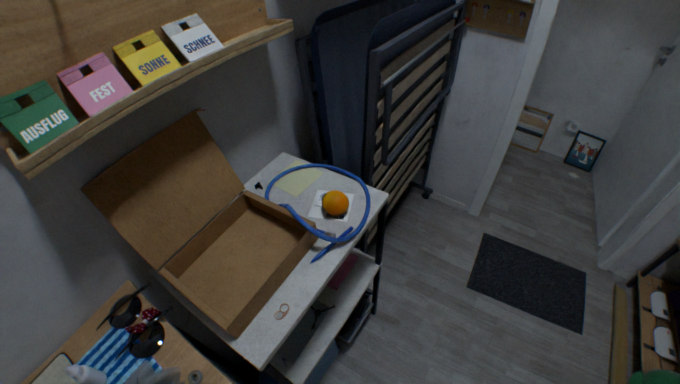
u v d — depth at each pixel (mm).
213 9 525
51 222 423
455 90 1374
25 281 405
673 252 1113
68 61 349
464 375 1195
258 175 863
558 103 1963
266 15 644
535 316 1350
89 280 522
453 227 1769
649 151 1277
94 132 367
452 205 1875
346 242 686
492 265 1568
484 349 1266
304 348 855
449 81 1260
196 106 615
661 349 1014
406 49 804
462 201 1822
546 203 1871
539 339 1268
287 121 912
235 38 596
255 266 645
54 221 428
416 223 1803
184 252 619
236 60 656
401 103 949
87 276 515
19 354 425
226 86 663
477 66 1236
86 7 339
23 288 405
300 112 950
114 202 495
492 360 1227
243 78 697
